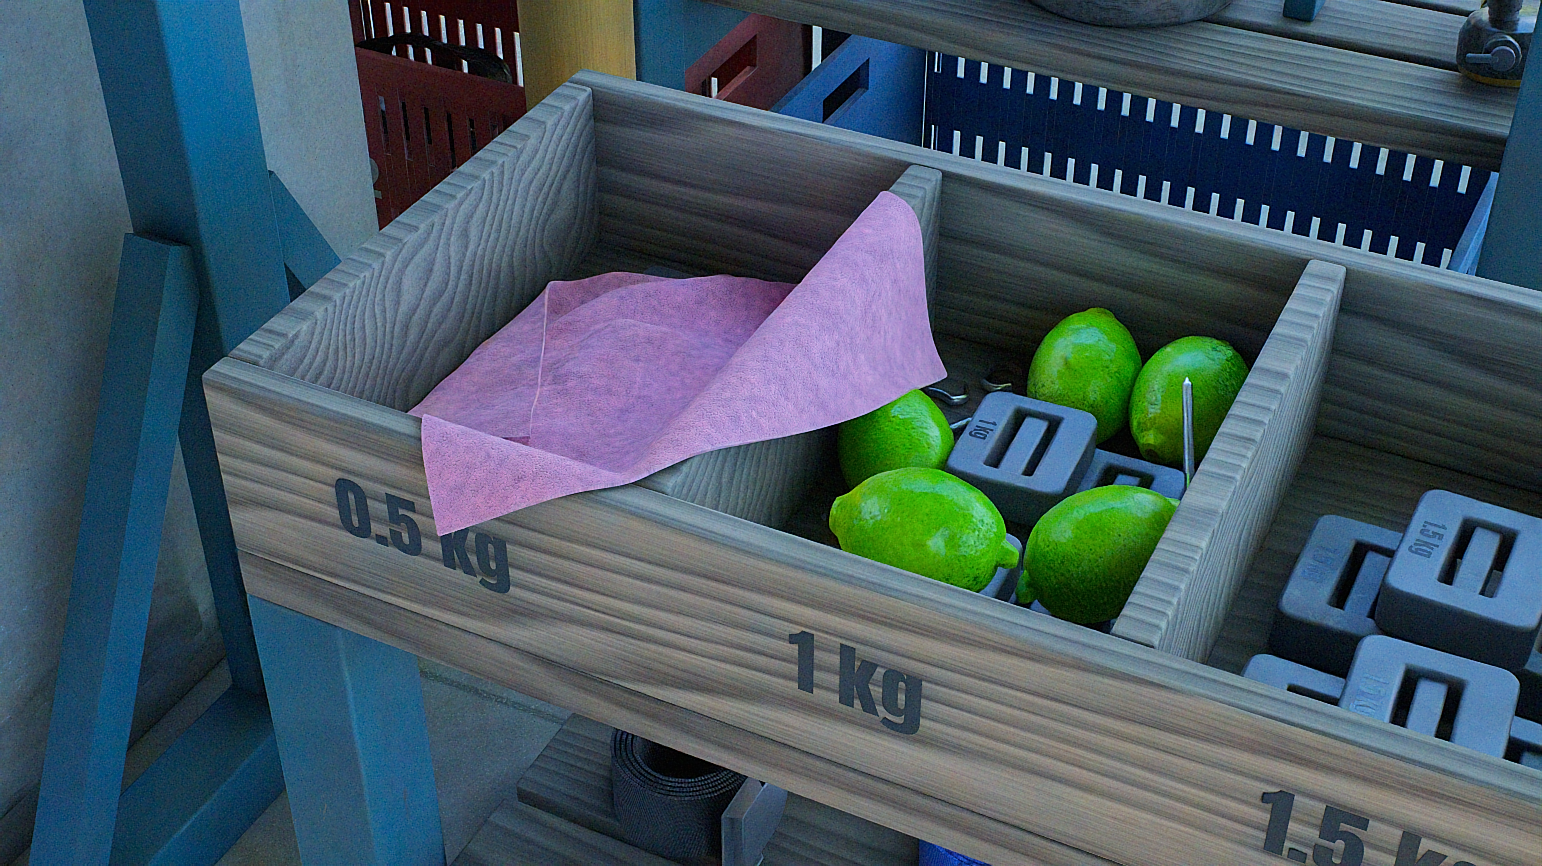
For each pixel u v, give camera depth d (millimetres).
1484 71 1444
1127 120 2018
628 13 1537
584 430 1069
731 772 1207
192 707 1607
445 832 1502
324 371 1043
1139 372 1096
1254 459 937
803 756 933
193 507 1558
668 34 1652
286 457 986
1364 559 1003
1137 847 866
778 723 928
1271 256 1073
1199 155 2001
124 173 1277
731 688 930
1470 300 1036
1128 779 847
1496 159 1423
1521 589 935
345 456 965
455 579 978
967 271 1168
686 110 1197
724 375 974
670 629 927
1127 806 855
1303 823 816
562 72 1533
